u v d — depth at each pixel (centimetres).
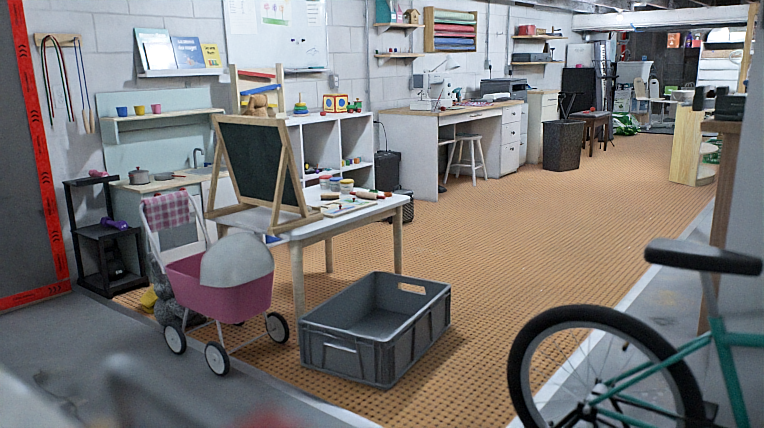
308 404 197.5
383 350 200.8
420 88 469.3
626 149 722.5
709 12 704.9
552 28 755.5
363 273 316.8
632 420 139.4
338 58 444.7
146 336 249.2
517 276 308.3
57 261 290.2
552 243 362.0
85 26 294.0
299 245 226.8
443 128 510.9
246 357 228.6
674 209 436.7
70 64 291.0
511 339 239.3
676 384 134.7
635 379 137.4
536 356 225.3
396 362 208.9
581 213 430.3
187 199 246.4
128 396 31.6
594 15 787.9
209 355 217.4
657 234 376.3
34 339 248.3
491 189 514.9
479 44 612.5
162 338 247.1
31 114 271.1
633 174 568.8
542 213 432.3
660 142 775.7
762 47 132.7
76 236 298.4
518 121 571.1
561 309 148.7
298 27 405.9
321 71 432.1
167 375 217.6
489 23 623.0
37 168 276.6
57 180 294.0
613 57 885.7
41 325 261.7
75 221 296.9
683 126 514.0
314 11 415.7
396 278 260.2
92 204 310.0
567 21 793.9
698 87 222.5
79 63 294.3
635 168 599.1
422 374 213.9
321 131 409.5
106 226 302.6
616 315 140.1
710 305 126.8
